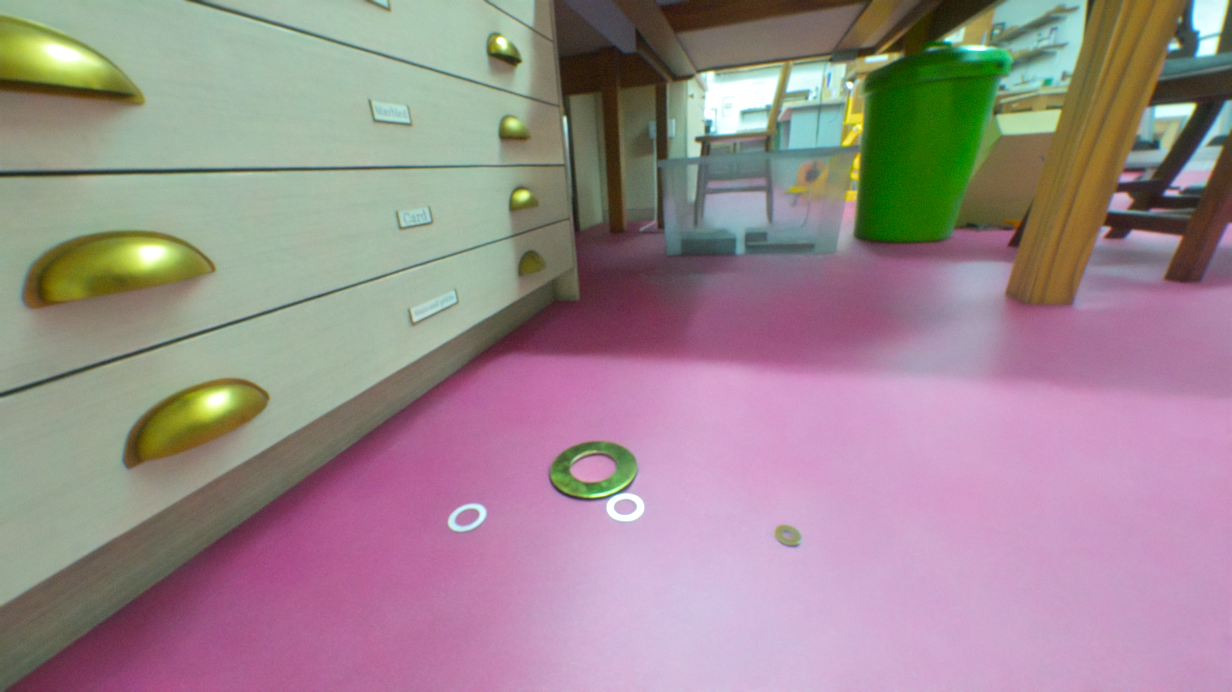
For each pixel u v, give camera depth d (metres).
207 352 0.349
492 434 0.563
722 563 0.358
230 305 0.362
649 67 2.027
